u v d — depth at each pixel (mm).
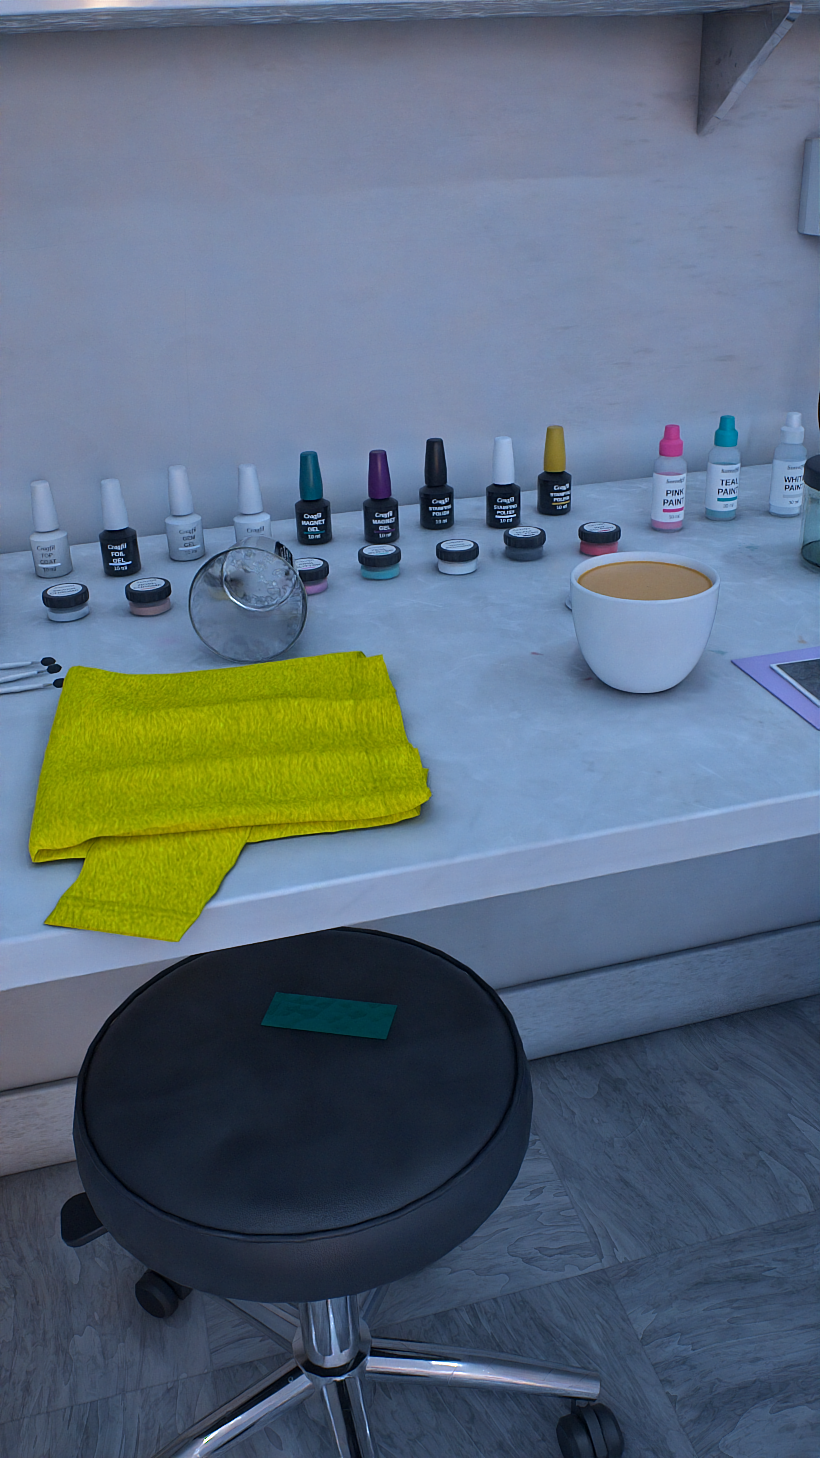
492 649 873
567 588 976
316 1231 782
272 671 828
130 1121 860
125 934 583
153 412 1115
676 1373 1180
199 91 1010
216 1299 1161
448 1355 1077
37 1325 1255
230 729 747
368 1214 790
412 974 994
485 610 940
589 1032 1585
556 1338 1221
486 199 1110
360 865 632
